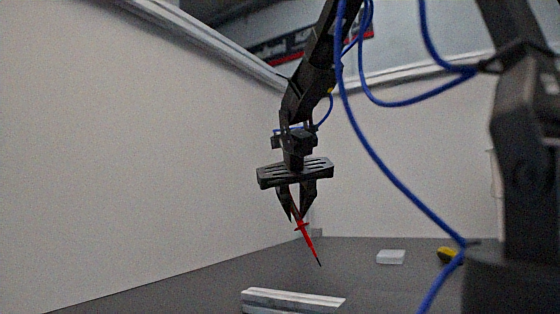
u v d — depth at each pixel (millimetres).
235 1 4683
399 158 1161
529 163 146
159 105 711
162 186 715
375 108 1199
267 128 1125
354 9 375
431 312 318
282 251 1005
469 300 175
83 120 557
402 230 1169
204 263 828
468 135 1026
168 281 686
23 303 462
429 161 1103
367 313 332
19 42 456
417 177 1129
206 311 481
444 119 1066
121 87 626
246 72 1017
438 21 3258
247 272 732
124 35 629
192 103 803
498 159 160
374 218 1225
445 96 1058
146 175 678
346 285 580
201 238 820
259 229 1064
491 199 997
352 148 1258
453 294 479
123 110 630
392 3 3518
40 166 492
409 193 244
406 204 1156
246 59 948
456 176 1056
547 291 129
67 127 531
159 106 711
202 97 835
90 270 565
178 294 581
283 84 1153
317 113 1332
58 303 511
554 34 2596
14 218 456
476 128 1010
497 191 788
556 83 153
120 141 624
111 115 607
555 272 127
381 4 3590
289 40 4304
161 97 716
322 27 393
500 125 157
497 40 178
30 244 476
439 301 349
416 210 1137
